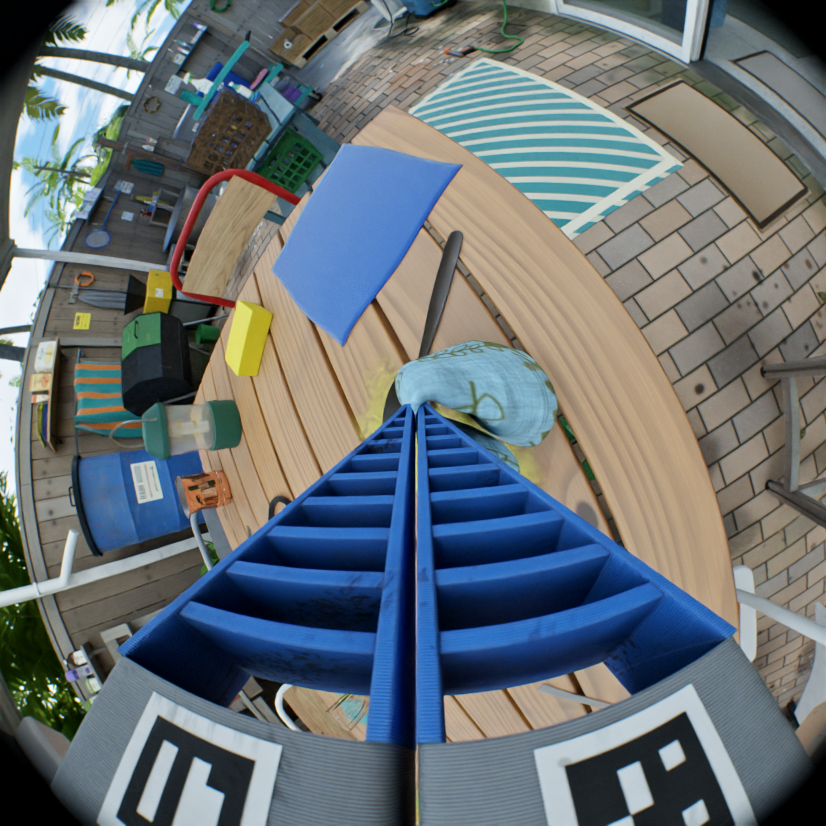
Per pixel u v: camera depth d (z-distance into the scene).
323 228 0.279
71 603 0.558
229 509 0.497
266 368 0.354
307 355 0.302
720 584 0.107
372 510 0.052
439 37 0.779
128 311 1.499
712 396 0.553
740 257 0.428
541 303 0.174
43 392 0.833
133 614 0.860
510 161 0.780
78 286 1.181
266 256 0.350
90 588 0.714
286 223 0.322
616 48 0.374
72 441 0.973
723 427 0.536
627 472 0.152
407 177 0.215
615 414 0.155
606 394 0.157
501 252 0.183
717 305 0.510
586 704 0.162
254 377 0.375
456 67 0.789
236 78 1.408
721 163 0.361
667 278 0.590
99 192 1.308
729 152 0.322
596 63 0.462
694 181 0.451
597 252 0.697
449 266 0.205
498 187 0.176
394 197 0.225
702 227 0.484
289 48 1.257
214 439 0.375
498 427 0.137
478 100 0.780
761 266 0.387
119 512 0.839
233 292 1.959
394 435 0.090
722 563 0.109
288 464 0.341
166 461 1.167
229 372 0.429
